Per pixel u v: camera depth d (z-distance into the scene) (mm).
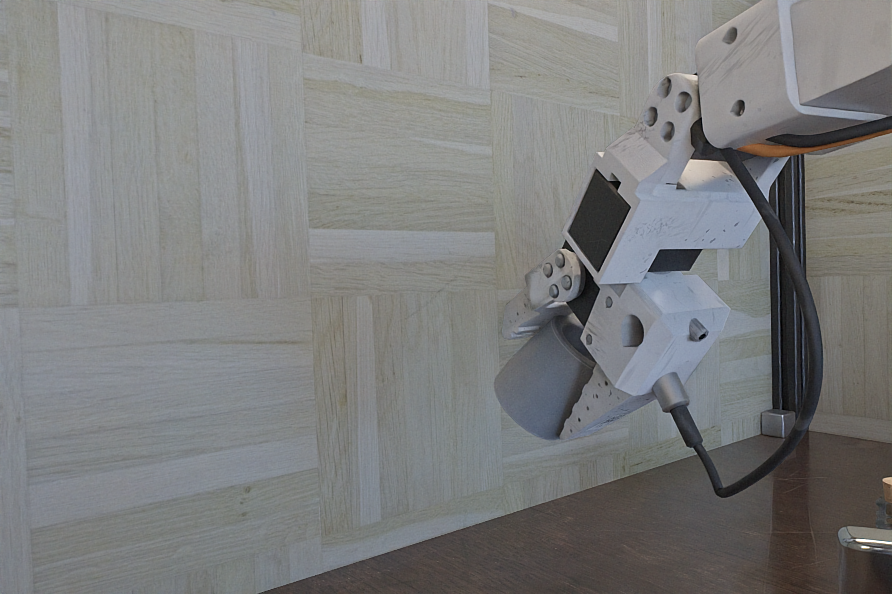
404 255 463
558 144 556
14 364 325
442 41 482
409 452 466
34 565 330
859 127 166
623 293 236
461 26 493
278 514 408
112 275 351
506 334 336
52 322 335
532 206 538
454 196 489
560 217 557
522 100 530
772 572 405
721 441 709
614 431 601
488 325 510
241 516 394
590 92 580
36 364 330
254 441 398
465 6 495
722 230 226
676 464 646
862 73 146
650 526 487
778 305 762
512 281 525
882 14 141
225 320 387
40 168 331
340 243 433
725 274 712
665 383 239
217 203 384
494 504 514
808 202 757
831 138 169
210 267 382
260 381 400
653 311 224
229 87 388
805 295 165
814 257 755
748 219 226
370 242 446
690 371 247
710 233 225
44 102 332
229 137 388
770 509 514
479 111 503
